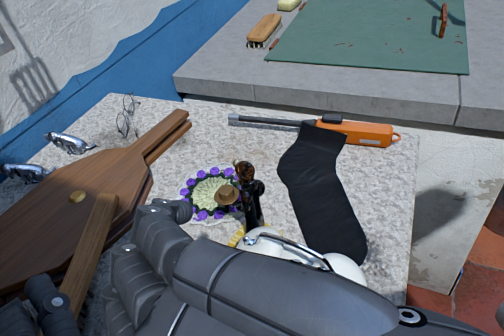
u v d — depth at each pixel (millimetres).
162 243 114
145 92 902
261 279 92
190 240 117
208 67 986
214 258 100
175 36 979
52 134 601
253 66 955
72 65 691
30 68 614
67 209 475
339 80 843
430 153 830
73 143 608
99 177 516
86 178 518
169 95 999
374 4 1149
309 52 957
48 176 534
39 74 631
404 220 430
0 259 426
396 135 525
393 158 512
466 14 1018
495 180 807
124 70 822
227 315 93
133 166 524
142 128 658
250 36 1010
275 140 579
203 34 1111
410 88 778
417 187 909
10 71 584
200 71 975
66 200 488
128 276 129
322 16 1133
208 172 540
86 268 391
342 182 490
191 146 597
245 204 357
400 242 409
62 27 657
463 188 855
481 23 963
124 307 130
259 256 100
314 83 848
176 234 117
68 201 486
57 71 663
